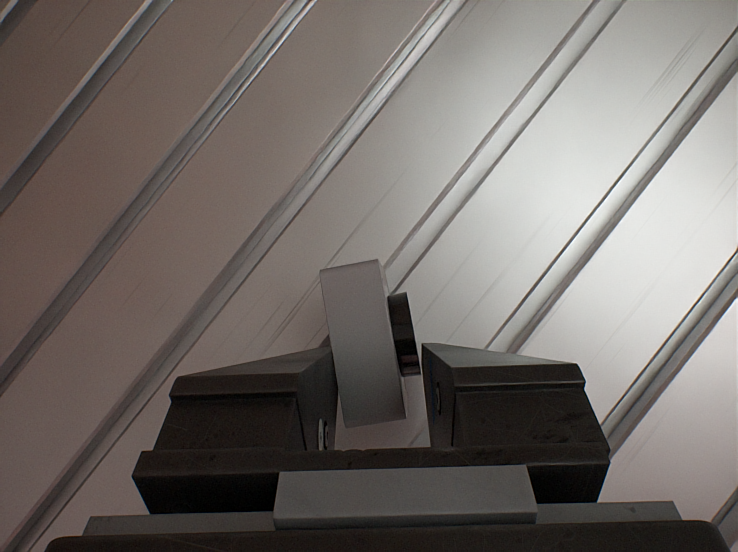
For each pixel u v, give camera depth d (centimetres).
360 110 23.5
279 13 23.4
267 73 23.2
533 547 7.6
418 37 23.5
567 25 22.3
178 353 23.7
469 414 10.0
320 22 23.2
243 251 22.9
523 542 7.7
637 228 21.3
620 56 22.0
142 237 23.1
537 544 7.6
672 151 21.5
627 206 21.5
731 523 20.6
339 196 22.5
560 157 21.8
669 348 22.0
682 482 20.4
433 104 22.5
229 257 22.7
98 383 22.7
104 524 8.8
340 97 22.8
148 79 23.6
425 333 21.7
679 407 20.6
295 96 23.0
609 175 21.6
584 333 21.2
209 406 10.5
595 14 23.4
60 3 24.3
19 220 23.6
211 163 23.1
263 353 22.2
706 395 20.6
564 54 23.4
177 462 9.0
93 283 23.1
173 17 23.8
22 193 23.7
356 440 21.6
